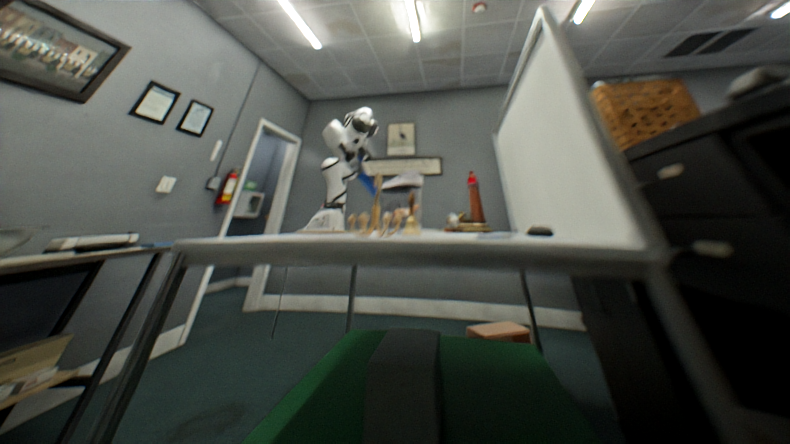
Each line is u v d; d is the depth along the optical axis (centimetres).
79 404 141.9
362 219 79.8
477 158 359.3
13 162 155.6
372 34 309.5
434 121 400.8
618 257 58.1
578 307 267.0
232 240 74.3
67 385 147.4
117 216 194.3
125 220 198.4
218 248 73.8
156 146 220.3
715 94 352.9
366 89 433.7
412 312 284.9
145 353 67.1
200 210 252.1
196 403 155.4
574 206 95.6
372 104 438.1
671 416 88.7
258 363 192.4
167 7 239.6
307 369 182.0
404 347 105.1
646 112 129.1
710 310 90.0
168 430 138.3
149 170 214.4
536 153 129.7
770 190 54.7
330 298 304.5
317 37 315.1
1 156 152.4
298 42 323.6
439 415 95.6
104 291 187.0
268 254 71.4
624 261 58.4
